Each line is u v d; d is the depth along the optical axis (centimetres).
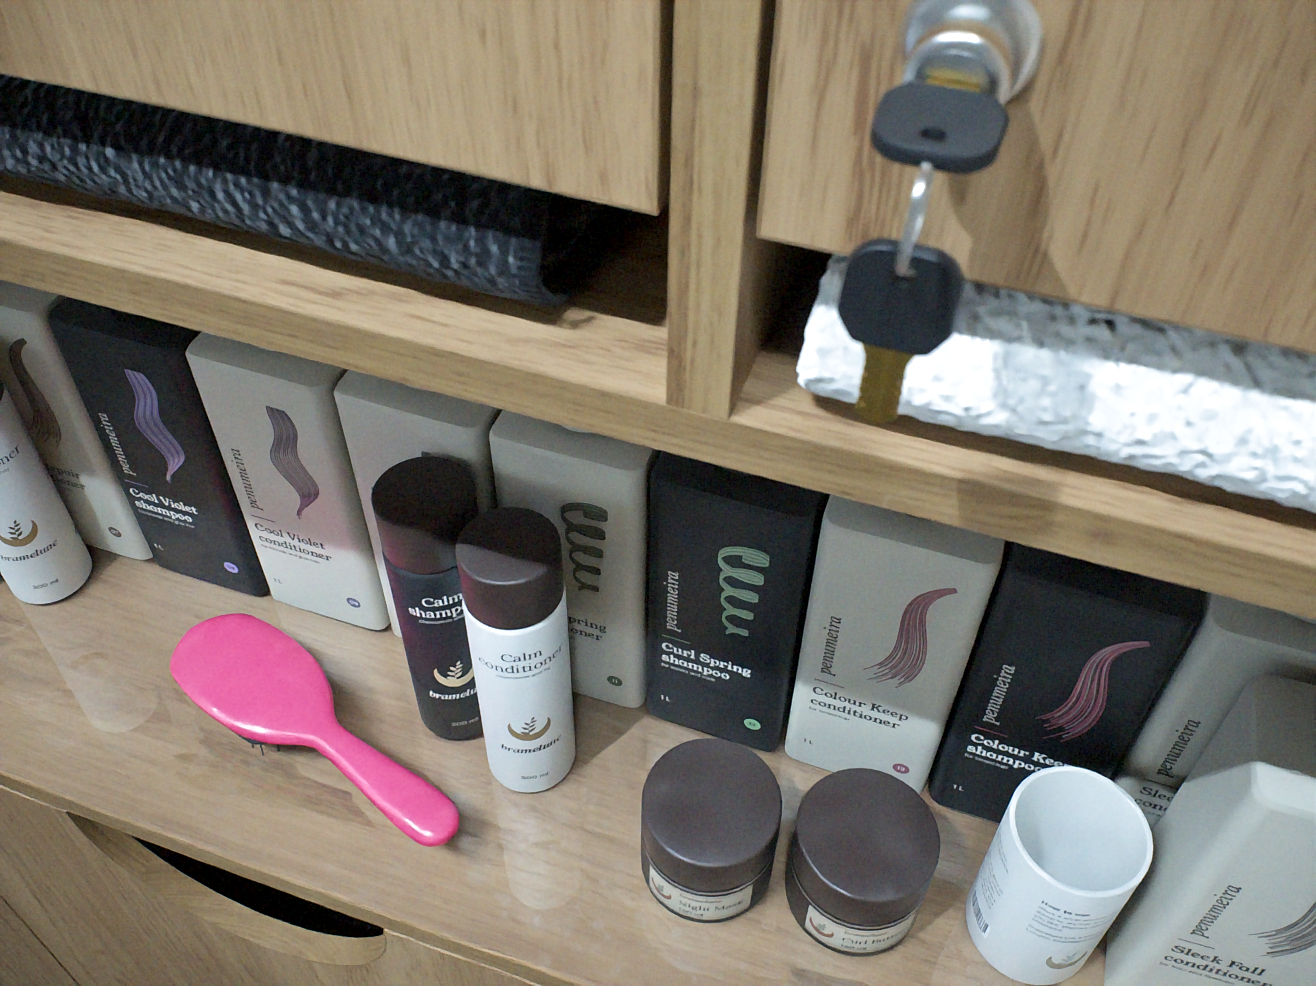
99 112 33.8
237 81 28.8
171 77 29.4
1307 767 47.4
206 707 68.9
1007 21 21.5
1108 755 60.8
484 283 32.3
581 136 26.6
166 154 33.4
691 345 29.8
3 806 73.7
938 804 69.9
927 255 20.9
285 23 27.2
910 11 22.2
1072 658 56.7
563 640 61.2
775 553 58.3
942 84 21.0
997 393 28.3
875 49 23.1
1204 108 21.8
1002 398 28.3
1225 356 27.0
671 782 62.3
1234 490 28.6
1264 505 29.7
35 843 76.9
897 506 31.4
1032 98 22.7
